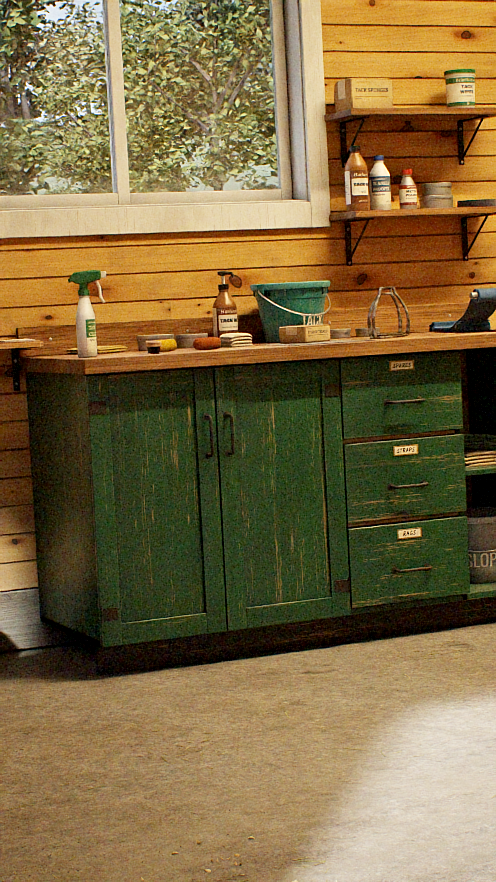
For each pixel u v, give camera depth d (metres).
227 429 5.269
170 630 5.227
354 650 5.409
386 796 3.832
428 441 5.538
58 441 5.366
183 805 3.843
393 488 5.471
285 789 3.926
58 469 5.387
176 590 5.236
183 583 5.244
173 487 5.217
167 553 5.220
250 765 4.143
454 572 5.597
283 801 3.834
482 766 4.031
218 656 5.379
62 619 5.463
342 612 5.448
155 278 5.775
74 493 5.269
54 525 5.463
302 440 5.375
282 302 5.678
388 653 5.338
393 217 5.955
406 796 3.824
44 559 5.581
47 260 5.629
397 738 4.322
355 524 5.475
